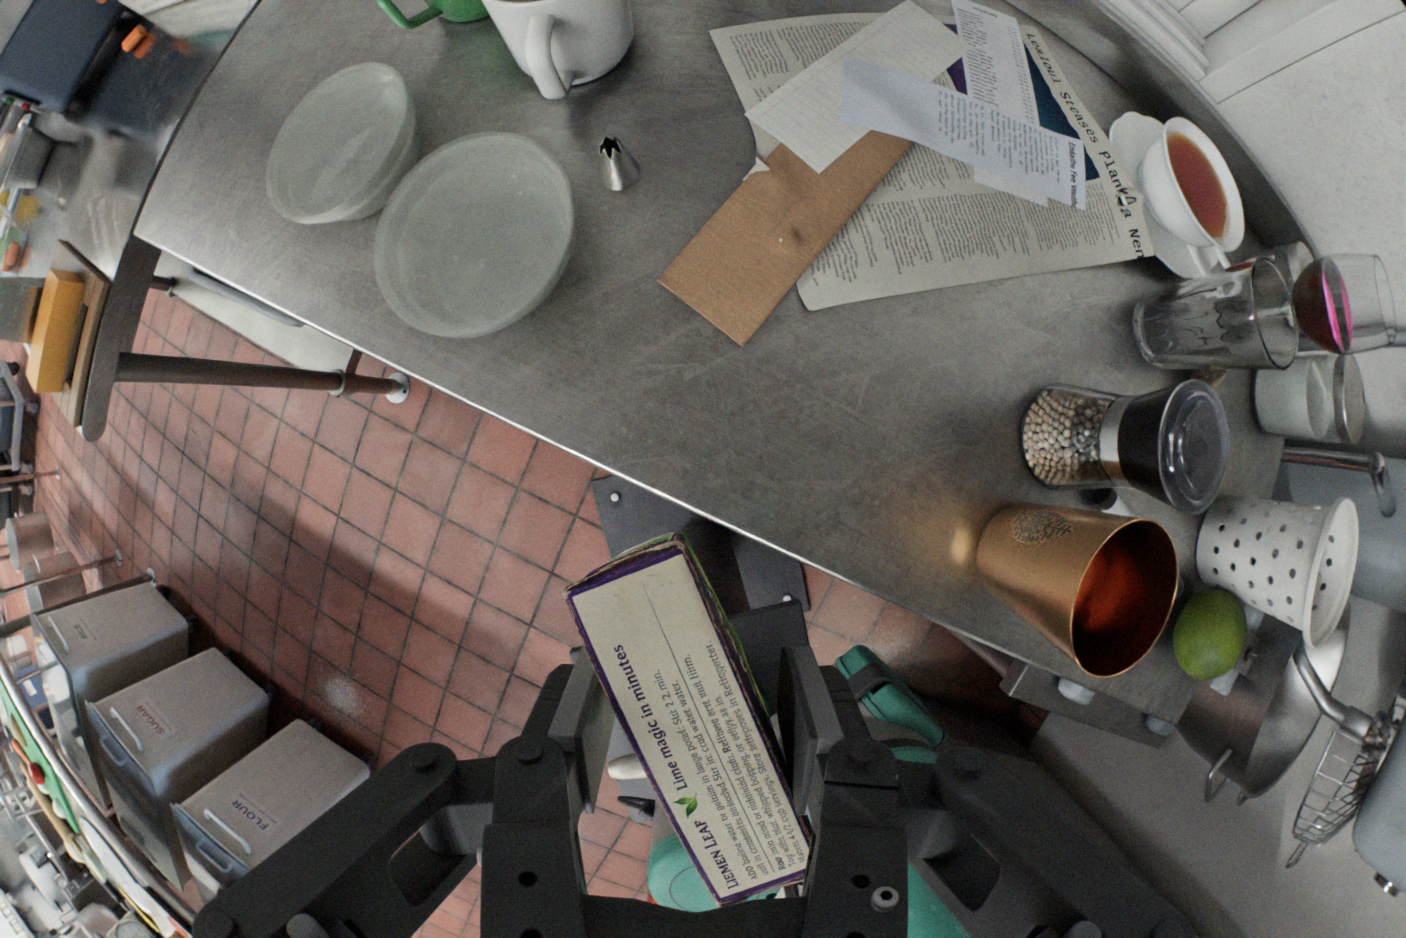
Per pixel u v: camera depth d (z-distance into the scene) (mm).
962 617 299
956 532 293
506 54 263
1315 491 347
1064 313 277
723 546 998
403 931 55
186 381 523
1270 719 417
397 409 1207
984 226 272
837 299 279
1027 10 243
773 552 1219
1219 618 242
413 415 1208
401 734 1310
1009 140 263
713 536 1051
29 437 1237
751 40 260
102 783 704
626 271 280
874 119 262
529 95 267
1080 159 255
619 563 101
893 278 277
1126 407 200
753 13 258
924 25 254
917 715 264
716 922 50
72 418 300
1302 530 182
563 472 1219
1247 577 231
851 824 60
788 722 108
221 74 255
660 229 277
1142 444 180
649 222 277
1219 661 236
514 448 1214
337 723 1315
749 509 293
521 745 80
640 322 283
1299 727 350
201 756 873
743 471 291
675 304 282
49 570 935
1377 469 196
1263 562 214
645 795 482
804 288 278
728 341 284
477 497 1228
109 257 293
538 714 98
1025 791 64
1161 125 237
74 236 287
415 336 285
